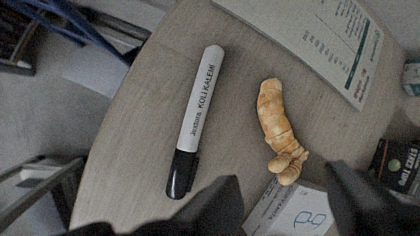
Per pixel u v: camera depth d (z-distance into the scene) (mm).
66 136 817
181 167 128
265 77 155
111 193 131
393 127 225
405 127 240
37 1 220
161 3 484
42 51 718
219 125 149
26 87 714
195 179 149
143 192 139
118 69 854
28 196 369
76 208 123
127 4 557
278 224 135
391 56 208
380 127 212
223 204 56
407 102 234
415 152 157
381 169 195
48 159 793
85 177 124
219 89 145
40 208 531
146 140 135
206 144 148
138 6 551
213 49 126
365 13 178
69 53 770
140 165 136
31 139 752
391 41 207
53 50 739
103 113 864
